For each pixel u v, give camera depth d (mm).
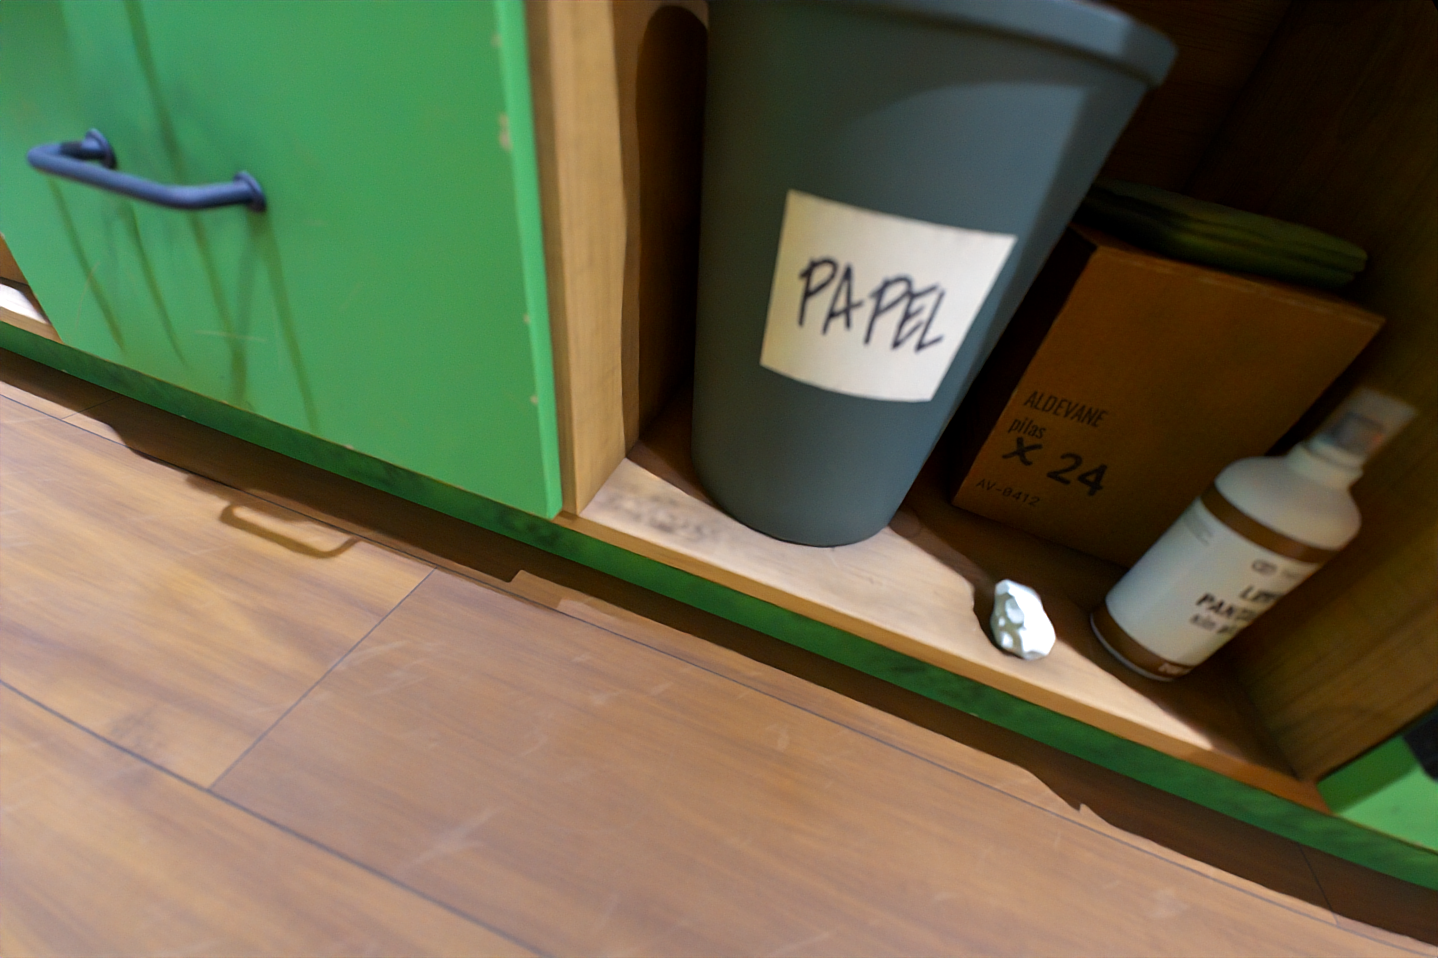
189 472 485
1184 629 314
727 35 246
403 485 491
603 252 296
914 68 201
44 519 421
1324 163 398
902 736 400
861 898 315
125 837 281
